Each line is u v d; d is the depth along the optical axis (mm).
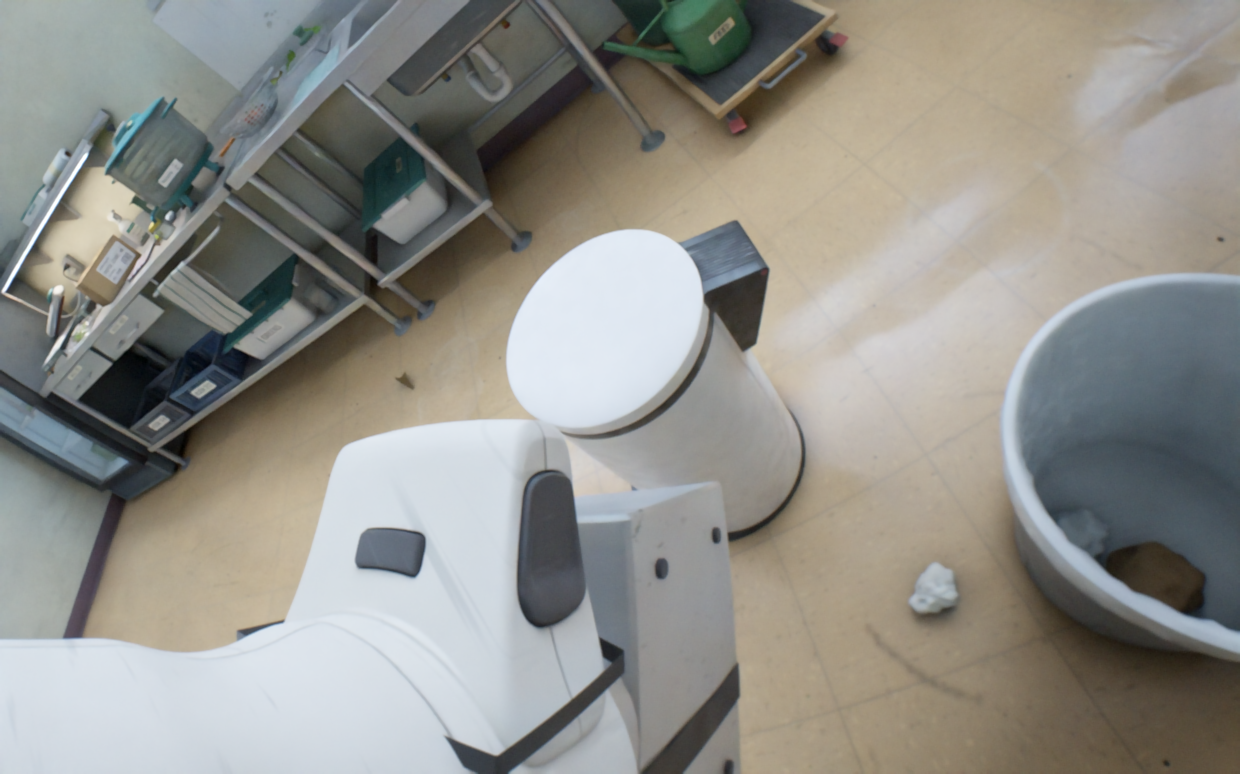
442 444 118
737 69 1285
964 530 477
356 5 1997
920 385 644
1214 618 212
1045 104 618
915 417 626
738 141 1310
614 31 1959
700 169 1379
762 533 740
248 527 2041
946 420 579
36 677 57
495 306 1774
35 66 2230
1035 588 367
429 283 2173
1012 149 653
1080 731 257
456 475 109
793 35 1162
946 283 681
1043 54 646
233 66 2181
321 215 2561
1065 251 515
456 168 2053
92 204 2631
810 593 611
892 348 719
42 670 60
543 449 106
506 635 79
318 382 2362
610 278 700
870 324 779
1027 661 332
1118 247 446
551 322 742
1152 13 479
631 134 1713
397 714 69
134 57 2187
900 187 844
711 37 1280
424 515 109
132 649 74
